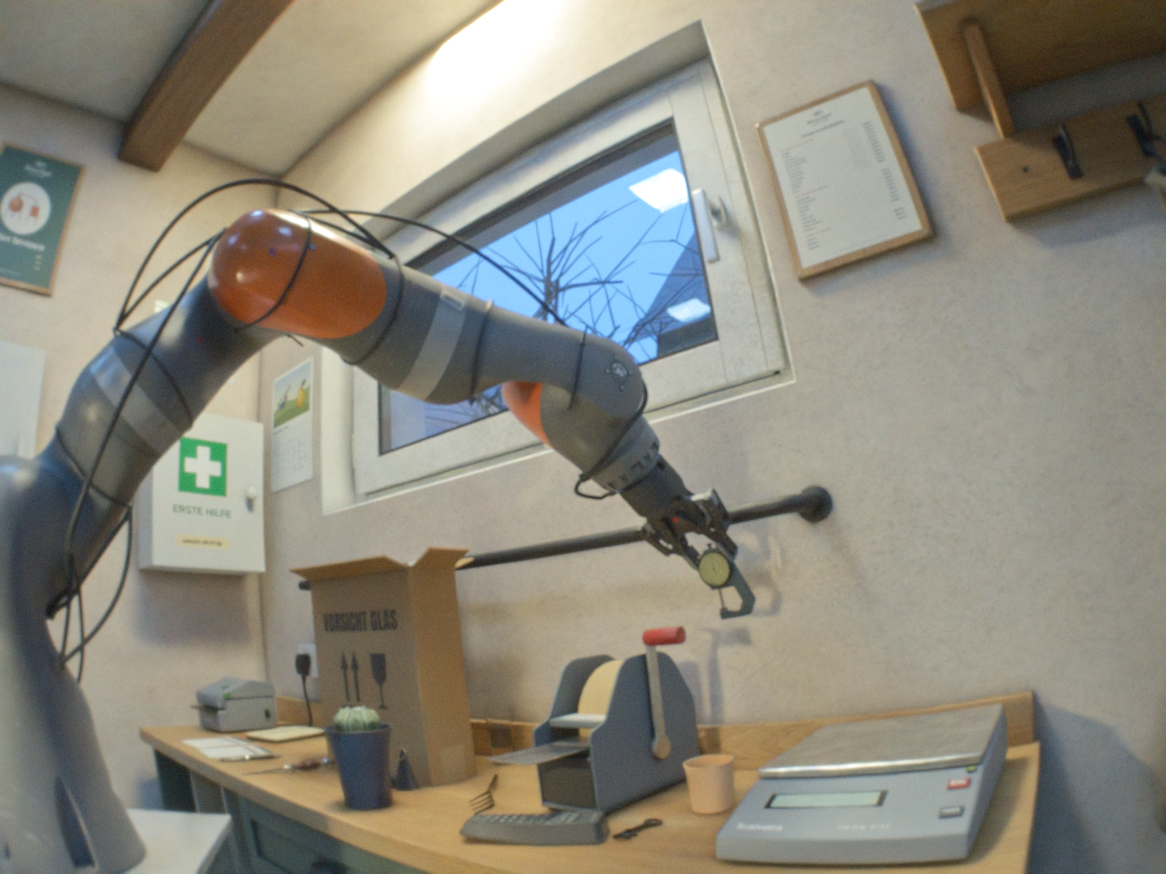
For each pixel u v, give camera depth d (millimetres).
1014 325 783
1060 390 735
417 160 1635
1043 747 667
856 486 892
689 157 1233
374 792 815
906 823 465
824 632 884
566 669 899
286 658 1685
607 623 1096
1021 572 736
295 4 1448
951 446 819
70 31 1228
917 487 840
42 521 514
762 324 1100
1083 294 724
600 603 1111
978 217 825
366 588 1088
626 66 1288
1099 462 691
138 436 577
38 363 1301
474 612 1276
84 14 1196
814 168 977
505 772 1040
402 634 1025
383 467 1639
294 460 1761
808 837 503
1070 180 723
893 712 790
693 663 994
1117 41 638
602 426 814
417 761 971
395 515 1458
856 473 894
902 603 826
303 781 955
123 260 1644
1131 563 644
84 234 1537
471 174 1603
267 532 1818
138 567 1520
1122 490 667
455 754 1005
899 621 824
